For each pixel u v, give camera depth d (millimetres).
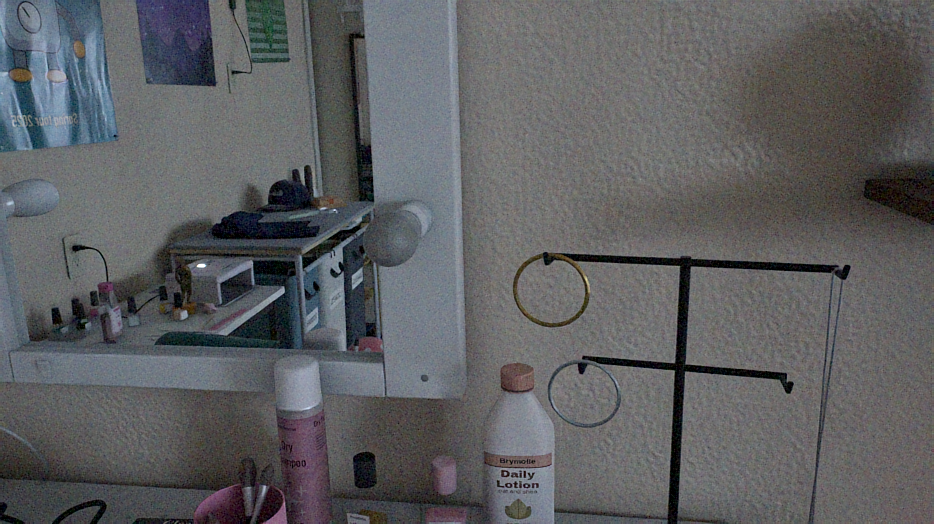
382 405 826
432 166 696
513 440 704
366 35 674
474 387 803
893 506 764
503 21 699
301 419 734
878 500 765
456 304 728
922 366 723
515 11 695
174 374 799
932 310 708
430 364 749
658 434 784
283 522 649
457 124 704
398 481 849
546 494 720
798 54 668
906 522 767
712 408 767
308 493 756
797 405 752
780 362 743
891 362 726
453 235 710
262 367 780
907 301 709
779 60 671
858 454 756
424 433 827
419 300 733
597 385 780
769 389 752
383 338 750
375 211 717
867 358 729
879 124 673
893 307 713
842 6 653
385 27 669
